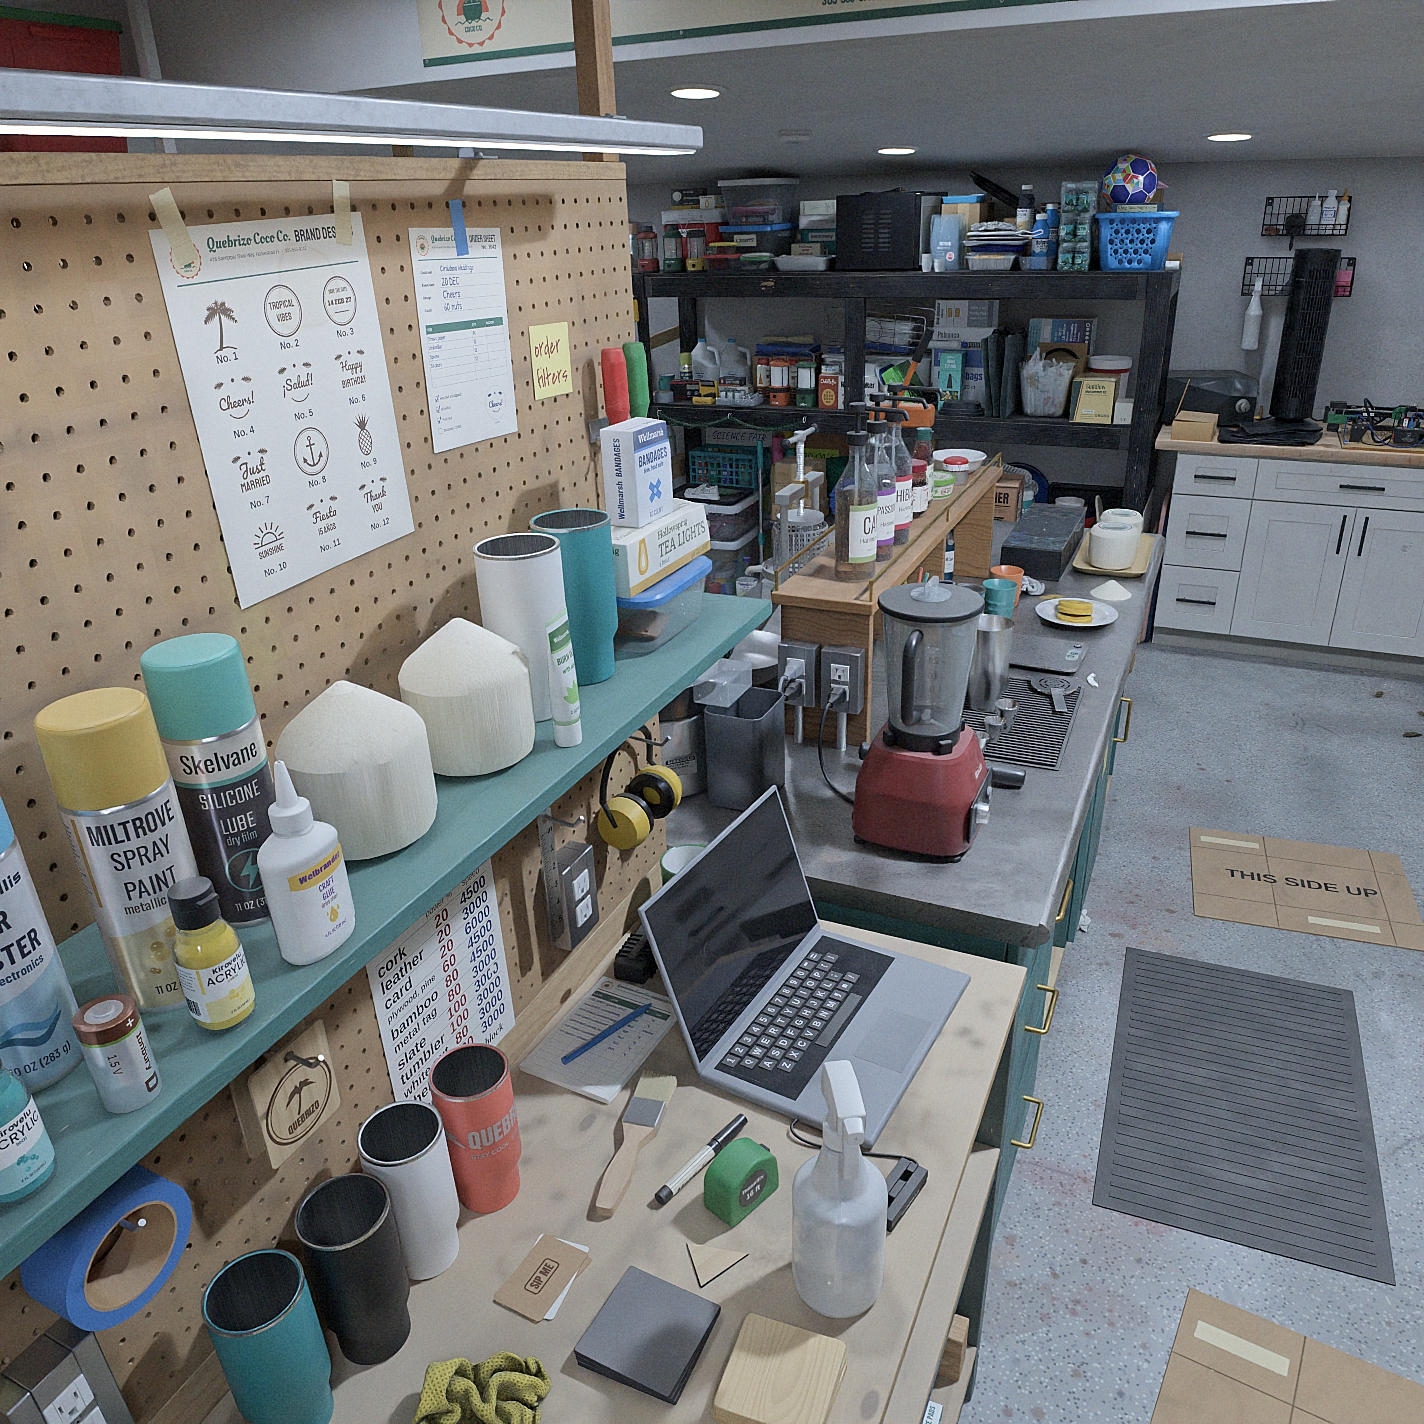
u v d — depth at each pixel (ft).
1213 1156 7.464
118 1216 2.517
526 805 2.998
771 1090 4.153
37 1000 2.014
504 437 3.757
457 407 3.499
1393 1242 6.794
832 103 11.240
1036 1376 6.124
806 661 6.483
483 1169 3.623
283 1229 3.328
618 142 3.225
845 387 16.215
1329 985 9.041
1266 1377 6.030
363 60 8.407
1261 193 14.629
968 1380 5.644
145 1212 2.732
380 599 3.314
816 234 16.550
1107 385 14.706
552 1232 3.665
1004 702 6.776
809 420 16.655
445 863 2.742
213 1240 3.067
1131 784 12.238
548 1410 3.108
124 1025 1.943
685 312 18.591
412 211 3.179
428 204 3.254
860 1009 4.553
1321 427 14.233
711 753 5.952
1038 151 14.211
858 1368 3.192
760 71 9.802
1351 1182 7.214
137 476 2.499
